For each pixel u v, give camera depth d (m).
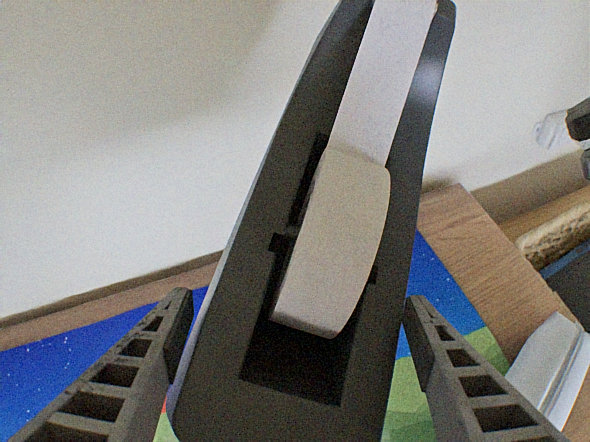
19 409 0.347
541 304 0.440
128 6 0.267
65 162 0.332
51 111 0.295
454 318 0.429
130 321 0.421
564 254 0.657
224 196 0.438
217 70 0.335
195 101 0.347
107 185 0.368
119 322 0.420
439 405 0.086
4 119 0.279
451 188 0.557
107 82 0.301
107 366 0.084
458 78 0.449
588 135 0.106
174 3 0.280
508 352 0.405
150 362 0.086
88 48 0.276
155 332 0.097
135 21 0.277
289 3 0.316
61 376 0.377
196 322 0.129
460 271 0.472
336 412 0.102
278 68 0.356
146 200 0.399
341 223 0.109
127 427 0.068
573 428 0.343
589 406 0.356
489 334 0.415
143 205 0.402
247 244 0.123
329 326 0.117
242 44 0.327
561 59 0.496
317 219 0.109
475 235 0.506
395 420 0.361
